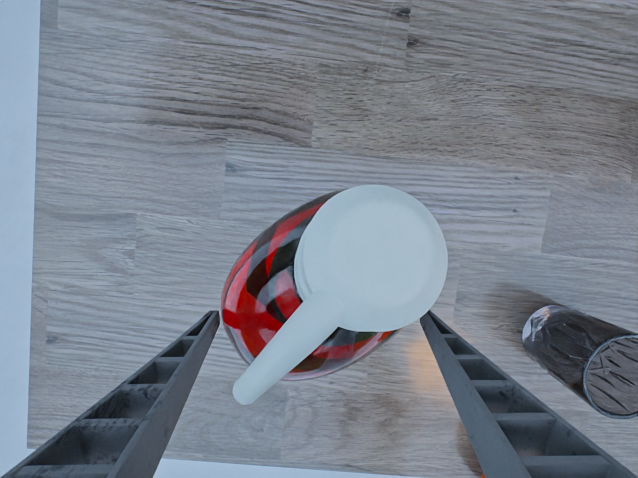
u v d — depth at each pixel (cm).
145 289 38.4
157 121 36.8
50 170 36.9
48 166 36.9
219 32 36.2
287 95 37.0
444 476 41.6
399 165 38.1
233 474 40.8
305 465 40.9
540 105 38.0
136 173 37.2
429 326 14.2
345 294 7.6
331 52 36.8
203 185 37.6
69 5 35.5
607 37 37.6
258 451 40.5
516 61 37.5
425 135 37.9
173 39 36.1
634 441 42.0
